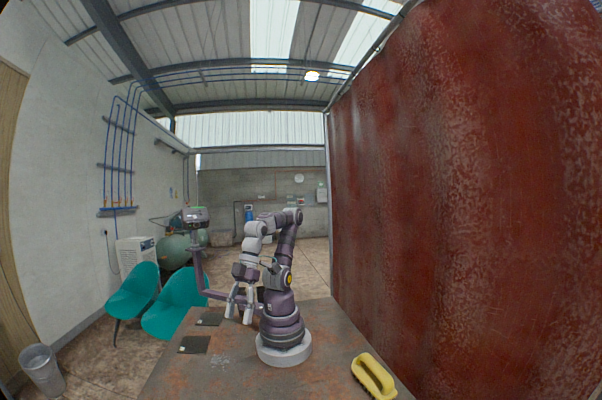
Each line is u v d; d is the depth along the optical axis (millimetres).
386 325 567
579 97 75
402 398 293
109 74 3365
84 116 1350
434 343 352
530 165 183
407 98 447
